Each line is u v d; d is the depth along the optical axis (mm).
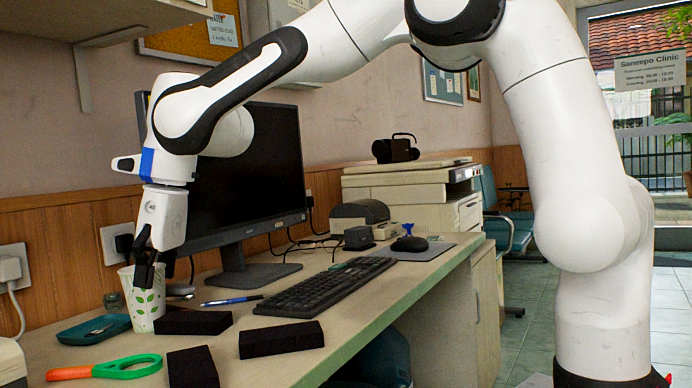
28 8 782
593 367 604
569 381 626
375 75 2341
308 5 1652
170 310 939
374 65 2334
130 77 1132
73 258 993
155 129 693
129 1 789
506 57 621
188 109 678
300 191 1382
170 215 814
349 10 671
